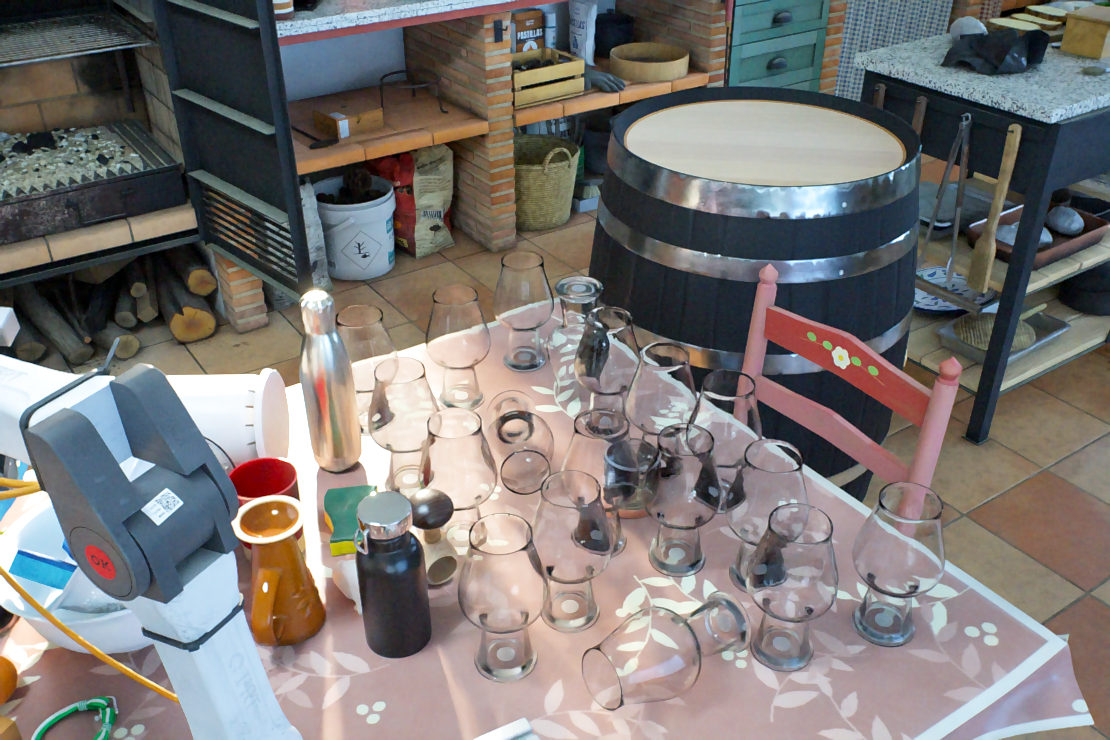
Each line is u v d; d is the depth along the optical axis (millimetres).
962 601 1209
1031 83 2453
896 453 2733
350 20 3014
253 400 1354
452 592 1235
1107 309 3013
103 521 630
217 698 721
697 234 1856
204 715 738
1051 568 2359
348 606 1216
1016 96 2369
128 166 2949
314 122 3445
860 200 1816
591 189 4115
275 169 2610
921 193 2971
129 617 1072
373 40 3785
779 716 1077
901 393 1465
